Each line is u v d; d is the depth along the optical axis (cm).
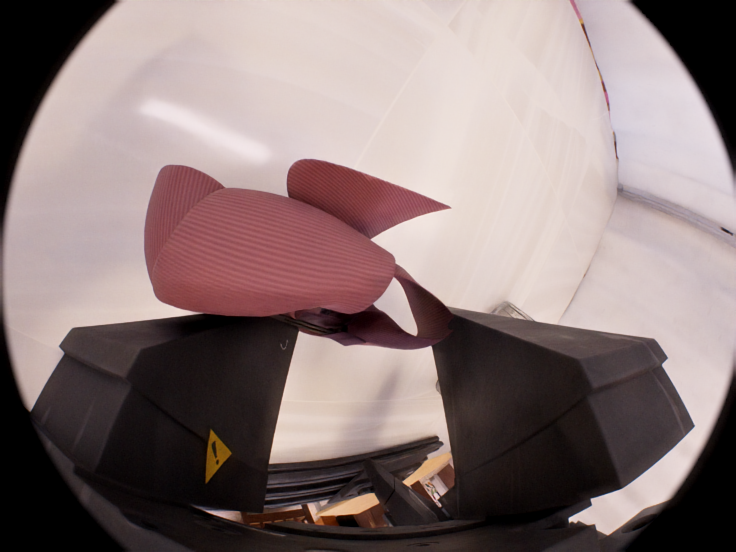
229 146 12.3
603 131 33.1
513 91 19.4
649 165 35.0
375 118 15.5
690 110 14.3
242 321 5.8
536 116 22.4
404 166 18.2
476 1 13.0
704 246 27.9
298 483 28.3
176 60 8.1
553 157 27.0
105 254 10.4
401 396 33.3
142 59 6.9
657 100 19.9
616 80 24.4
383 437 38.0
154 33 6.3
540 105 21.9
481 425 5.2
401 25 12.6
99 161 8.1
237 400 5.1
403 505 7.8
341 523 336.3
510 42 16.4
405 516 7.5
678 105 16.2
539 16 15.8
